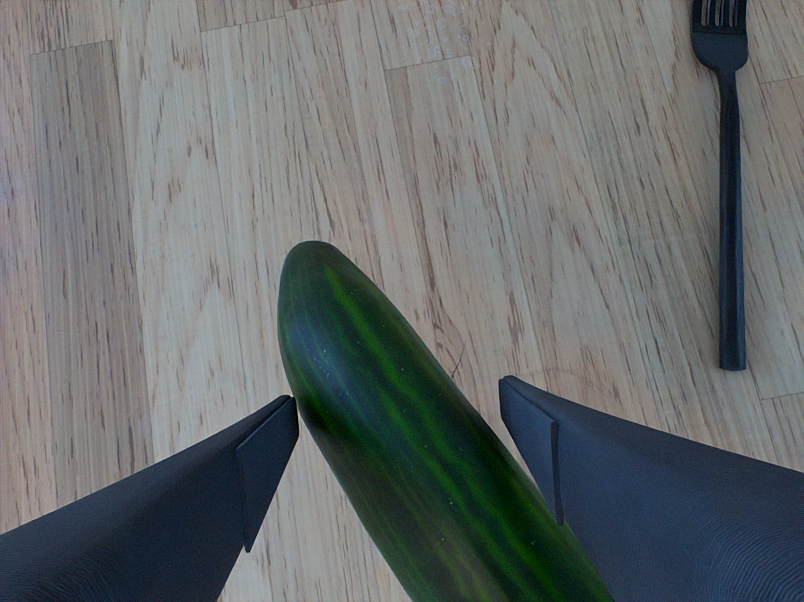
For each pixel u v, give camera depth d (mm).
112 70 270
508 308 242
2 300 250
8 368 244
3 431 239
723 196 240
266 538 228
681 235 245
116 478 234
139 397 240
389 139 258
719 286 236
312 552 226
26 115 267
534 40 265
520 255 246
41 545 55
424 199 252
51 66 272
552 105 259
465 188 253
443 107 261
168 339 244
